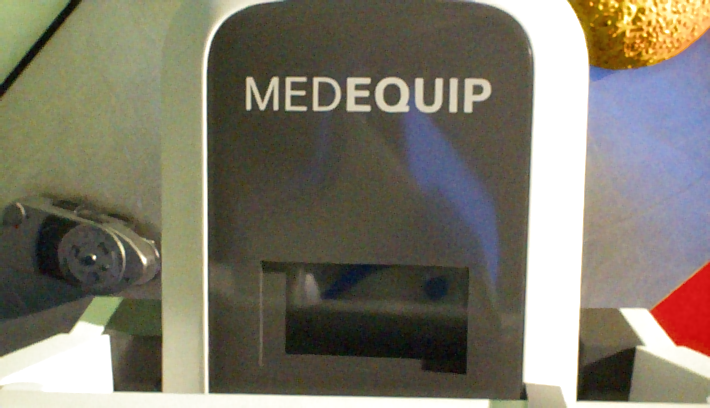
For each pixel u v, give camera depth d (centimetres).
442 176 12.3
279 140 12.5
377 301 12.8
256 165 12.6
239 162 12.6
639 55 36.0
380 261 12.5
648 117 38.8
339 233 12.5
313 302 12.9
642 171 39.2
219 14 12.5
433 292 12.7
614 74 38.8
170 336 13.3
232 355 12.9
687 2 34.7
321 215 12.5
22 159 45.4
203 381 13.0
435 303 12.7
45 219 43.0
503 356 12.5
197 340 13.0
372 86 12.3
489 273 12.4
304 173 12.5
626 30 35.3
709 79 38.0
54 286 46.2
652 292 39.9
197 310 12.9
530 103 12.1
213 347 12.9
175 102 12.9
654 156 39.0
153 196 44.2
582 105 12.4
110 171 44.5
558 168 12.3
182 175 12.9
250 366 12.9
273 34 12.4
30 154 45.2
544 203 12.3
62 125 44.6
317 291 12.9
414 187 12.4
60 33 43.9
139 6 42.8
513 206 12.3
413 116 12.3
